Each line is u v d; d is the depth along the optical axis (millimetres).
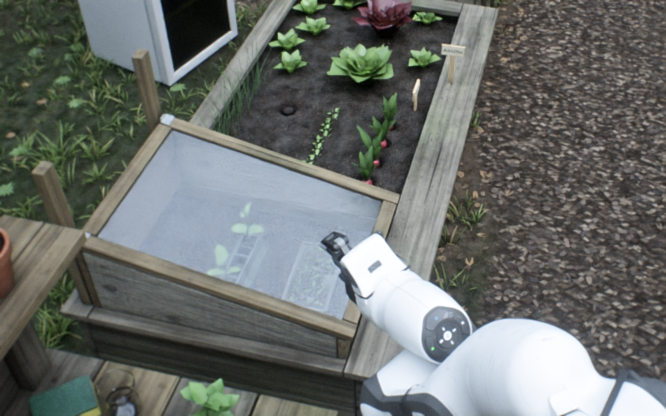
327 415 1380
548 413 716
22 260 1140
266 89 2573
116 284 1748
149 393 1391
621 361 2517
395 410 934
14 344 1296
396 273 1058
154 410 1368
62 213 1640
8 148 3084
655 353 2547
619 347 2557
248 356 1776
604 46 3880
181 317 1782
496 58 3744
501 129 3349
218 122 2434
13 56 3531
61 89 3359
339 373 1747
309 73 2654
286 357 1760
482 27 2825
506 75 3645
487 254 2819
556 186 3105
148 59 1891
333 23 2894
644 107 3527
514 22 3993
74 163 3041
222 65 3569
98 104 3315
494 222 2939
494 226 2924
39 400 1334
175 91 3411
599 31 3980
